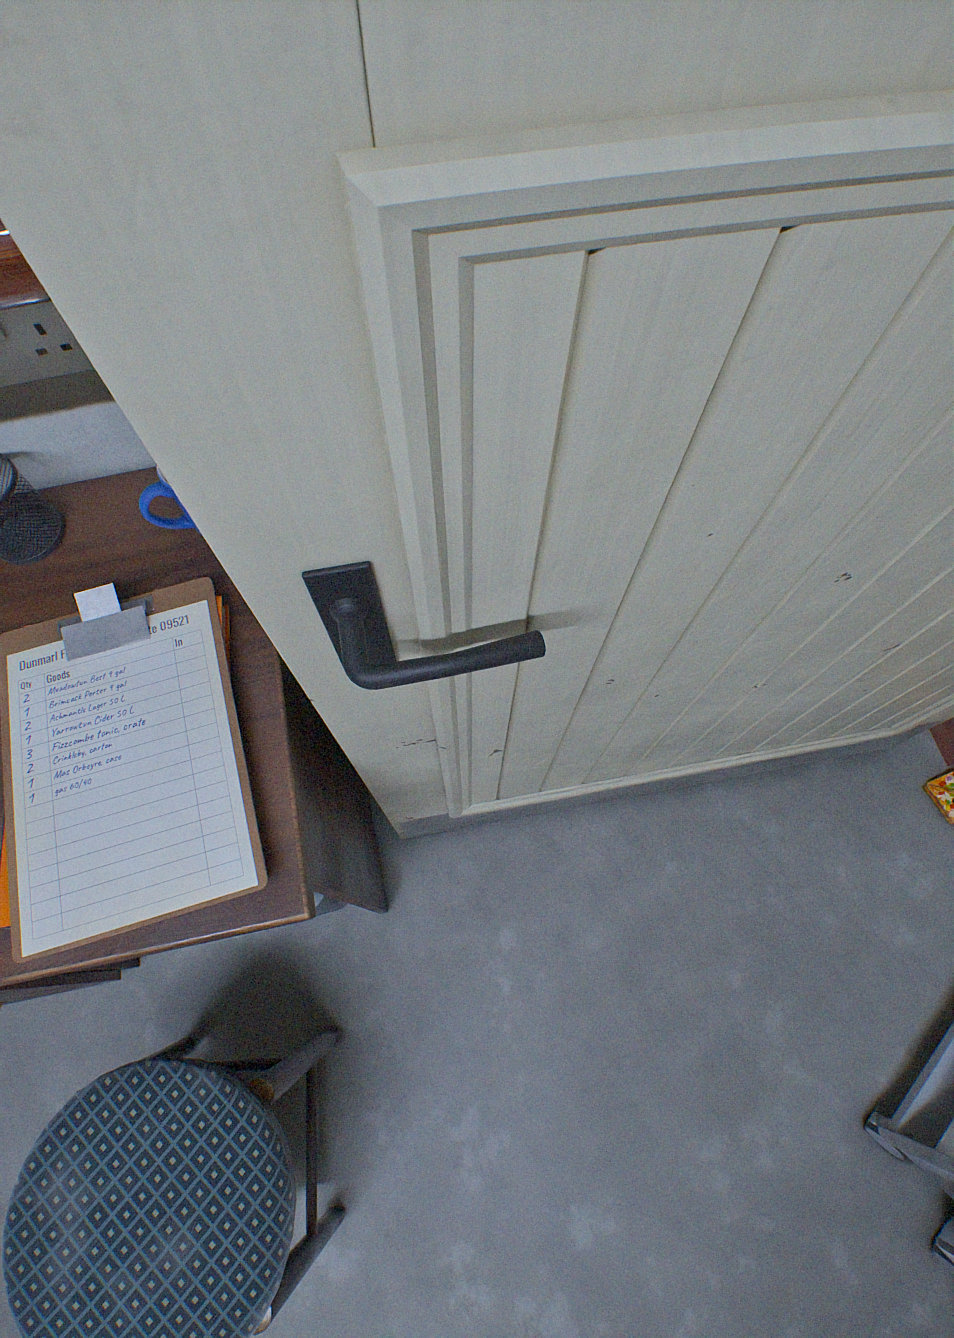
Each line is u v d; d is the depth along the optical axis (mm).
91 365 613
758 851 1340
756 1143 1148
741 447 362
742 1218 1106
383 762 807
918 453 397
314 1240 954
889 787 1386
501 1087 1187
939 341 311
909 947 1266
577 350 284
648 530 425
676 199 217
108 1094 782
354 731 682
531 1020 1229
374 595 428
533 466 346
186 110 177
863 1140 1146
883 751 1416
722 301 269
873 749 1385
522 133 197
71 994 1252
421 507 342
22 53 158
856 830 1353
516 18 172
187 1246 717
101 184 189
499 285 245
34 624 685
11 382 609
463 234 220
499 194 203
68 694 654
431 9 167
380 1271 1085
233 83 173
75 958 586
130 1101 777
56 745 634
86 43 159
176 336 240
